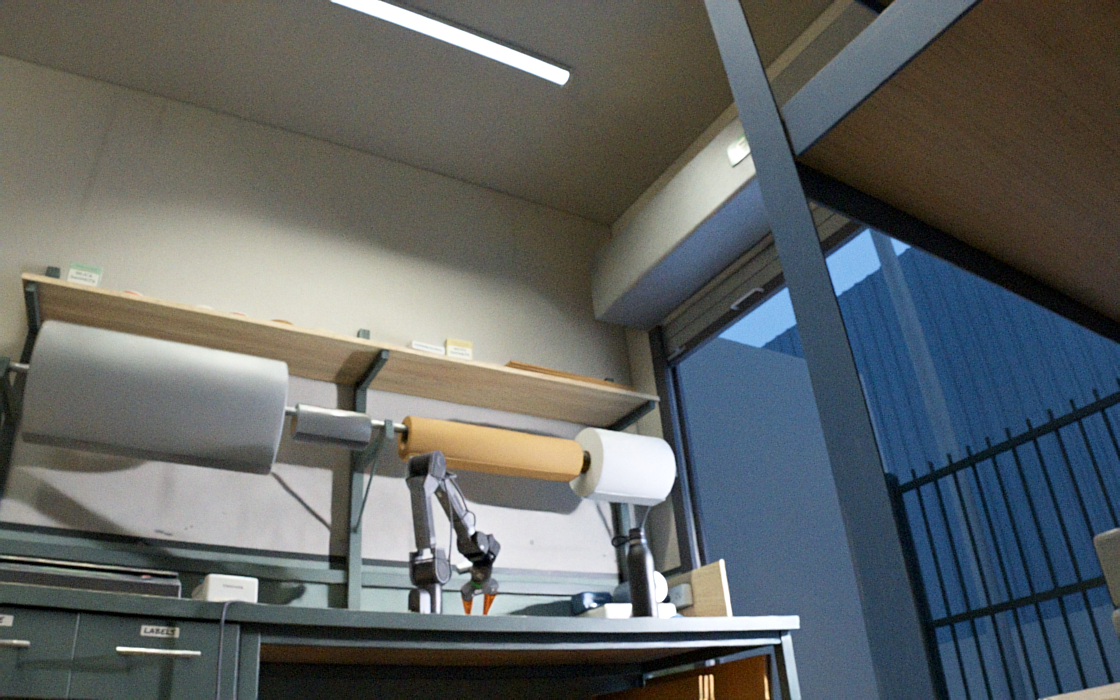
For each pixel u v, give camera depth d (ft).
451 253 10.366
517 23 8.670
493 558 6.976
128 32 8.126
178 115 9.063
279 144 9.684
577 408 9.708
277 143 9.675
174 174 8.684
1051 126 1.805
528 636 5.731
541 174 11.110
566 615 8.805
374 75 9.181
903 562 1.266
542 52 9.091
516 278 10.772
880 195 2.040
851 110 1.575
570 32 8.846
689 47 9.154
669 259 9.300
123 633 4.262
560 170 11.062
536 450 8.028
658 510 9.929
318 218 9.496
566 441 8.344
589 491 8.374
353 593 7.506
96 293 6.614
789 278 1.645
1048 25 1.512
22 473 6.480
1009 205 2.105
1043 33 1.533
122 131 8.552
